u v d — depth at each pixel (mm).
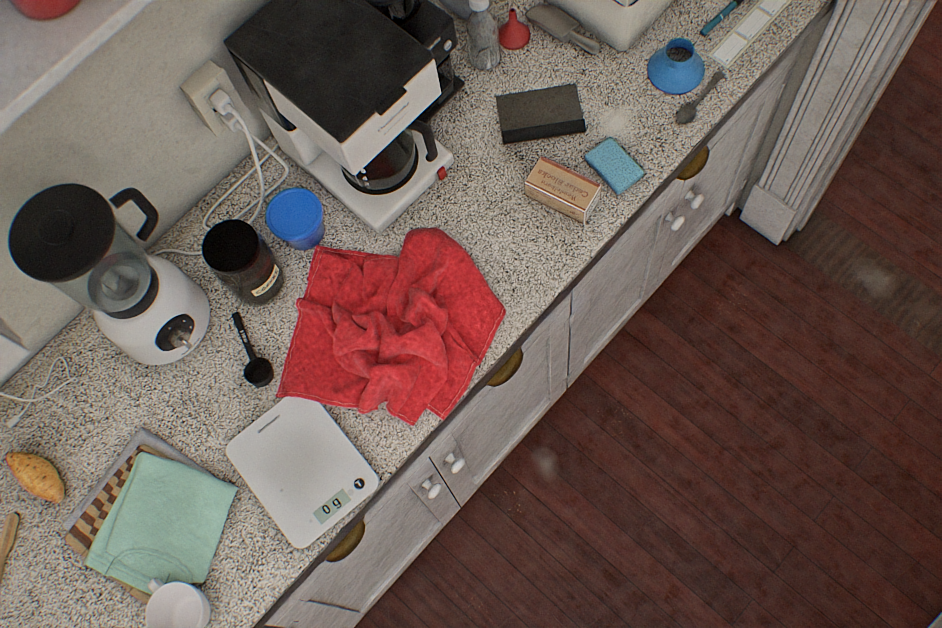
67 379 1591
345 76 1365
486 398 1749
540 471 2397
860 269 2517
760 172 2394
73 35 961
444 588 2315
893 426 2372
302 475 1487
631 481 2372
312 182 1688
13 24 971
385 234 1642
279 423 1519
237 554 1470
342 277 1600
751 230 2583
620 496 2361
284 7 1415
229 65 1523
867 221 2567
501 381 1657
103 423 1560
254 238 1489
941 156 2618
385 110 1347
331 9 1407
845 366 2434
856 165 2627
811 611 2237
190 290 1530
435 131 1706
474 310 1566
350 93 1354
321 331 1583
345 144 1351
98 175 1452
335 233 1649
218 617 1439
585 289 1802
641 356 2482
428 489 1792
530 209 1638
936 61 2722
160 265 1492
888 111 2678
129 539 1468
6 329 1063
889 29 1696
